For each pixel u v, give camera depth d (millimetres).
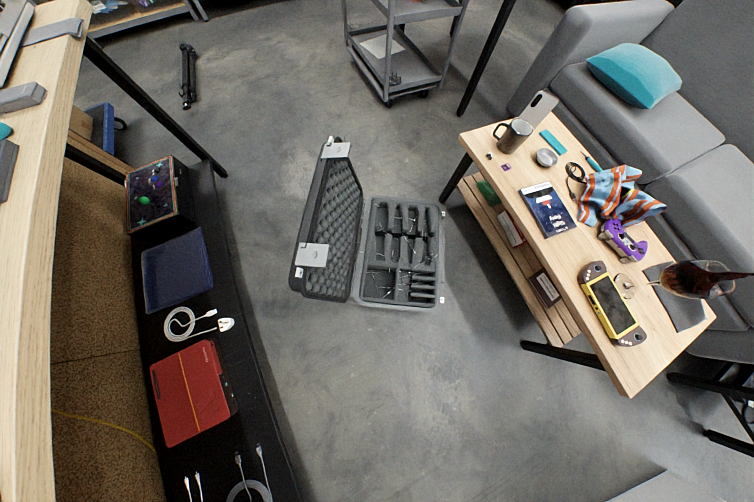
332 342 901
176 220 796
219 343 725
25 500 158
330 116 1303
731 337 683
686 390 873
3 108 292
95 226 763
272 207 1088
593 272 550
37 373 201
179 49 1514
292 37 1586
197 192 914
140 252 815
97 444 524
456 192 1160
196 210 886
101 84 1370
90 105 1298
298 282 483
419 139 1269
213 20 1659
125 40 1554
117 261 803
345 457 765
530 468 768
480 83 1480
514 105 1181
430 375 874
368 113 1323
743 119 765
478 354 906
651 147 744
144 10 1510
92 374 584
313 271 537
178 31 1599
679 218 731
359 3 1804
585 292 548
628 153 807
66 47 365
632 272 581
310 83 1402
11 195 251
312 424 797
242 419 654
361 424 806
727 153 762
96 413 553
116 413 600
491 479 754
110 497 498
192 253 818
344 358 883
